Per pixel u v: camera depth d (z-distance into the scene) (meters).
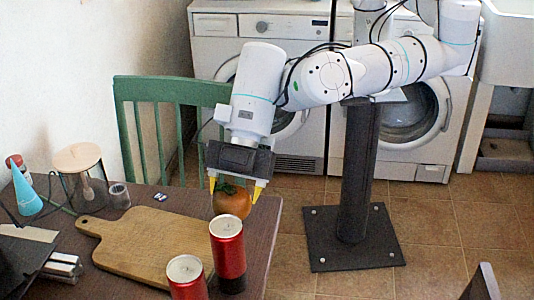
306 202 2.140
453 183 2.224
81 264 0.874
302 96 0.900
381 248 1.872
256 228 0.956
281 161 2.268
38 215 0.944
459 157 2.248
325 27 1.840
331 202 2.136
